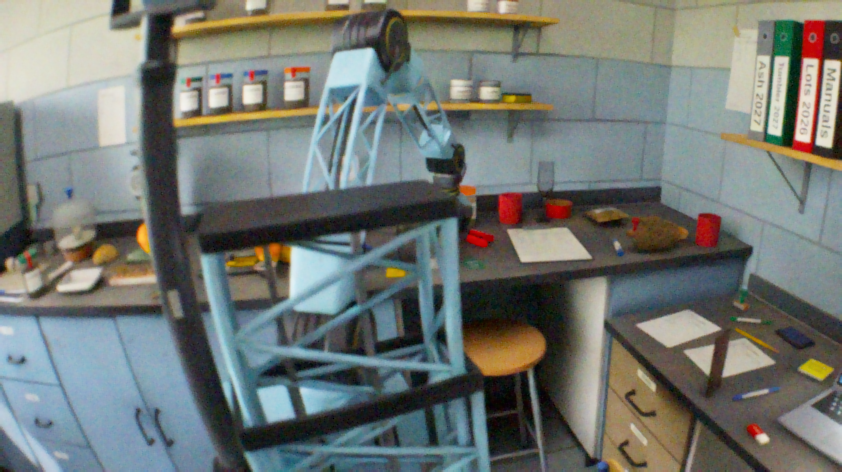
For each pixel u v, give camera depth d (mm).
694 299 1648
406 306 1794
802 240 1481
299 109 1259
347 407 472
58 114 838
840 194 1336
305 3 1314
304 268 612
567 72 1843
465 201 1243
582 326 1658
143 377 829
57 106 826
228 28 1128
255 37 1259
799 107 1093
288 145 1426
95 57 898
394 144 1615
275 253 1126
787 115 1141
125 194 1110
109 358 756
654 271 1531
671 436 1191
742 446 914
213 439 420
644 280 1523
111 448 760
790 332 1382
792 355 1276
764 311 1546
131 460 808
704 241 1636
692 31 1892
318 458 471
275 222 395
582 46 1839
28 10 571
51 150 846
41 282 615
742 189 1719
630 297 1516
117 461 773
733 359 1251
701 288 1648
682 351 1283
